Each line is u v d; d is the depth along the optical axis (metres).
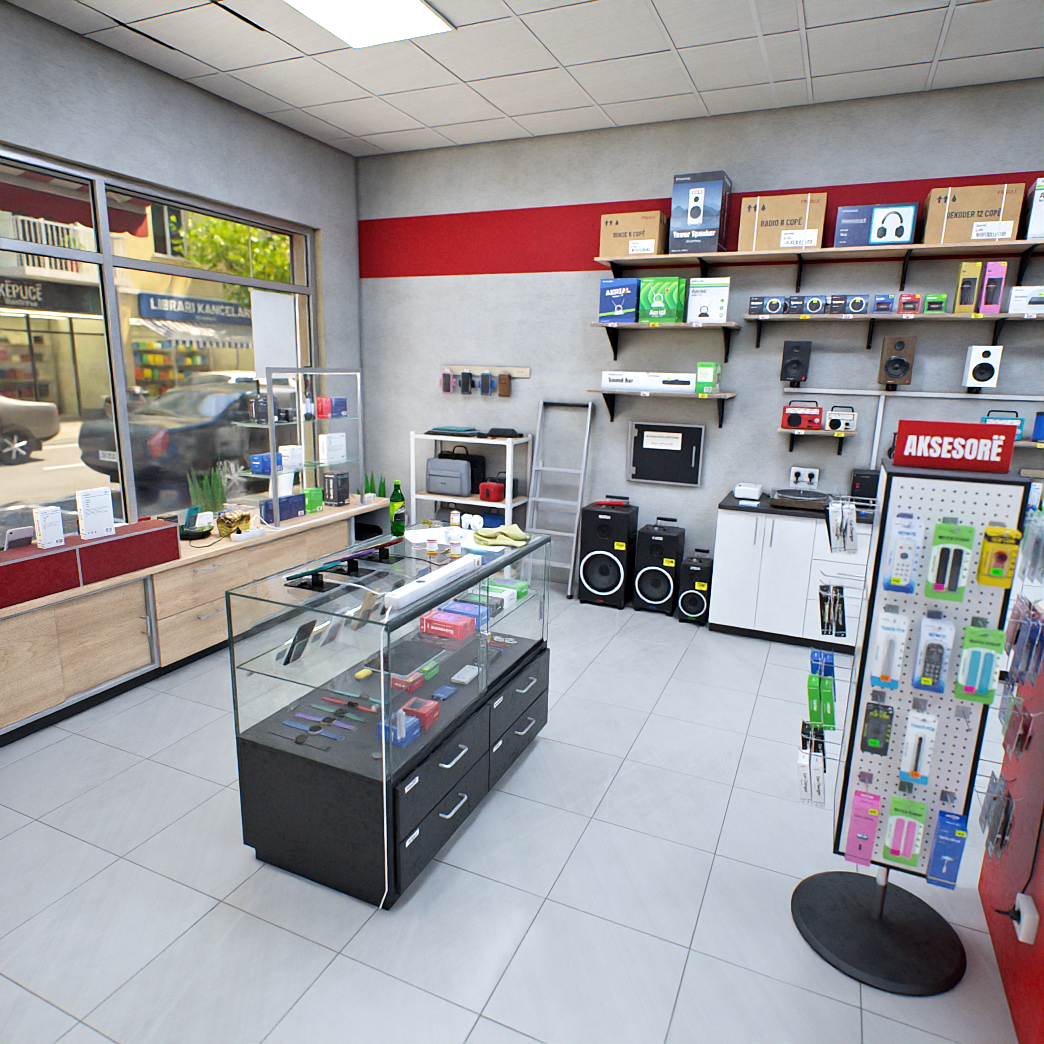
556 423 5.209
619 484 5.101
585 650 4.175
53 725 3.184
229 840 2.453
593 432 5.105
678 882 2.305
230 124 4.362
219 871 2.304
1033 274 3.882
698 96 4.079
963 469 1.797
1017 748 1.785
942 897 2.268
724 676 3.867
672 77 3.828
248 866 2.330
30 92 3.312
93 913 2.118
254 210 4.620
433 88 4.058
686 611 4.633
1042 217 3.589
